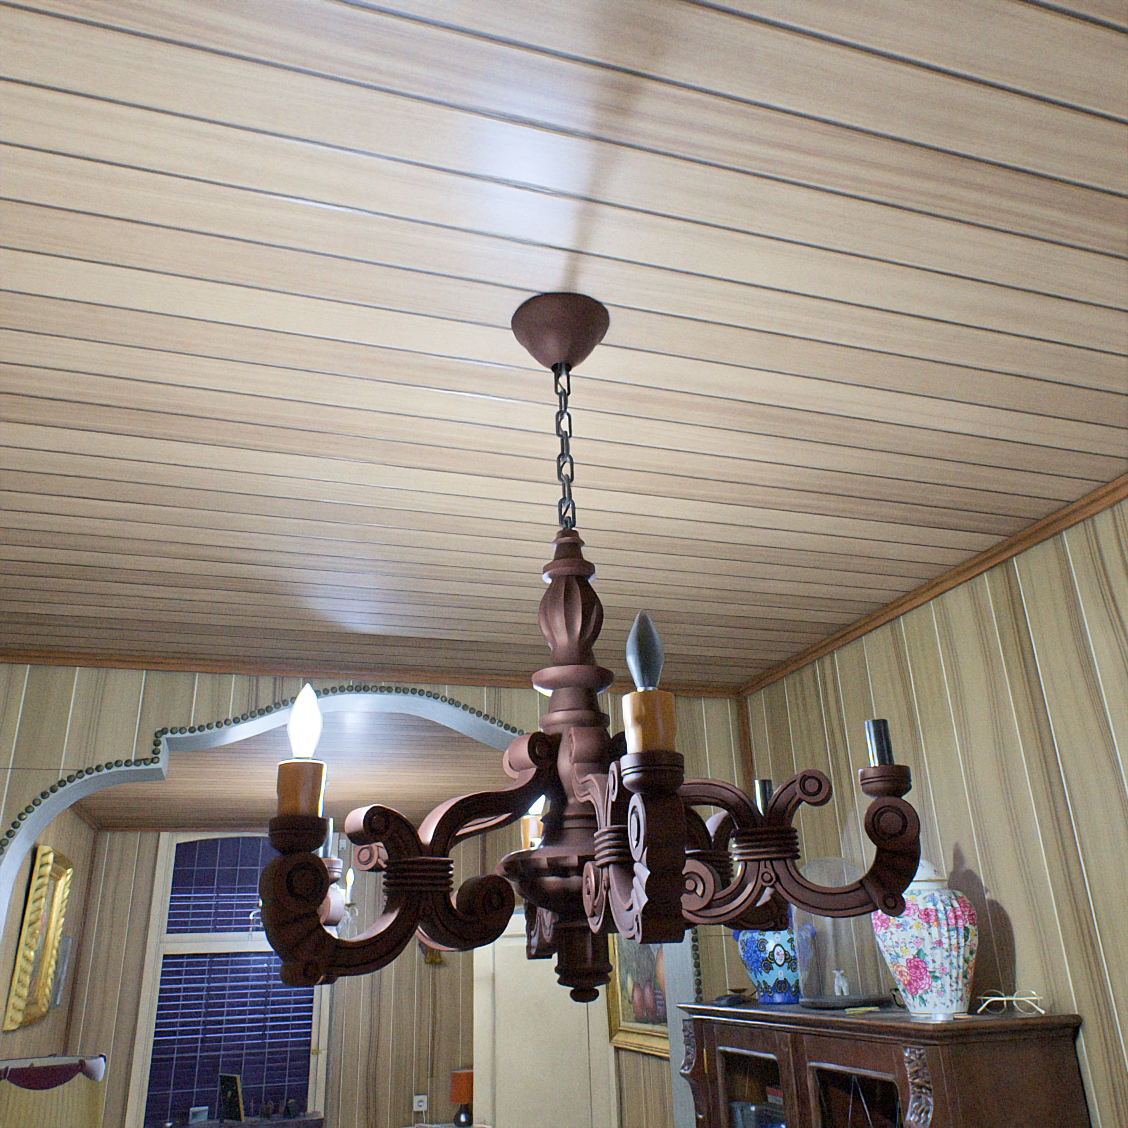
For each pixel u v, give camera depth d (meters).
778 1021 2.420
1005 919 2.189
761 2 0.949
